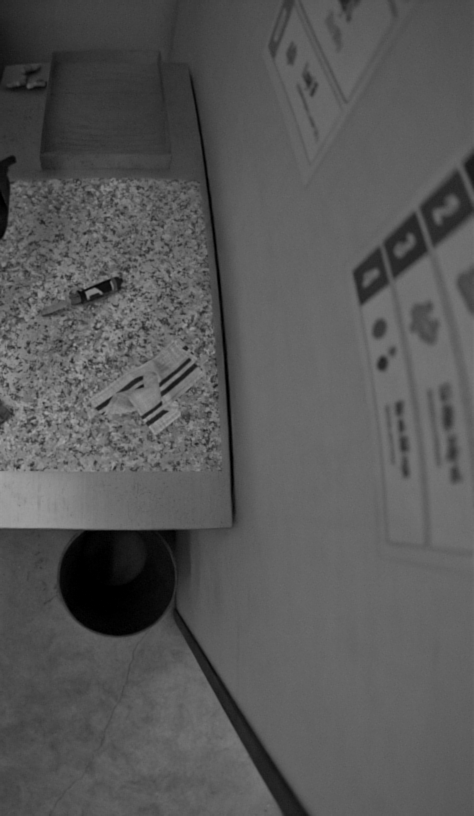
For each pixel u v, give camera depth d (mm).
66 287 874
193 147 950
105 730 1474
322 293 475
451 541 270
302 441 544
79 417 823
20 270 883
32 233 901
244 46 620
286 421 597
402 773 270
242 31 615
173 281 876
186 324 857
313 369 509
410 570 318
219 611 944
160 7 1198
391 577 344
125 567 1584
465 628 242
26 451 811
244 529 786
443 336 279
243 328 787
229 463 809
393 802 270
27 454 810
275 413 639
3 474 805
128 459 808
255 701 669
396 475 345
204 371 839
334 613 442
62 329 857
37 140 957
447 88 224
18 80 978
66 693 1502
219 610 945
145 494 797
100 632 1083
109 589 1513
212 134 923
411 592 313
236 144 751
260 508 702
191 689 1501
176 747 1457
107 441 814
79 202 916
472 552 246
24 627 1549
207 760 1444
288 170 534
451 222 251
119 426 819
